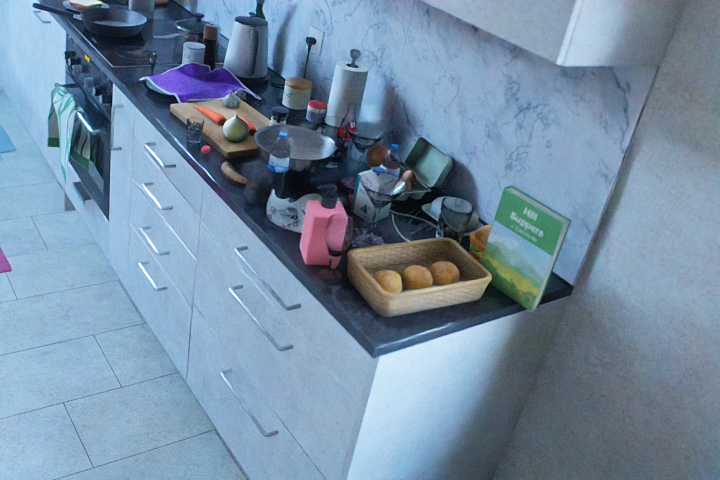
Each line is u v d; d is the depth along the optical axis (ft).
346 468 5.304
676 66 4.815
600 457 5.882
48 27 10.090
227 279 6.434
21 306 8.715
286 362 5.794
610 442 5.777
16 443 6.938
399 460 5.644
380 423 5.177
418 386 5.213
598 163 5.415
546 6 4.222
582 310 5.814
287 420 5.950
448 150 6.708
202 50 8.104
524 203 5.204
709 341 4.941
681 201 4.958
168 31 9.563
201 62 8.178
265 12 8.912
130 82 7.765
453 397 5.611
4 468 6.651
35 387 7.634
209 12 10.132
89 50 8.452
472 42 6.242
